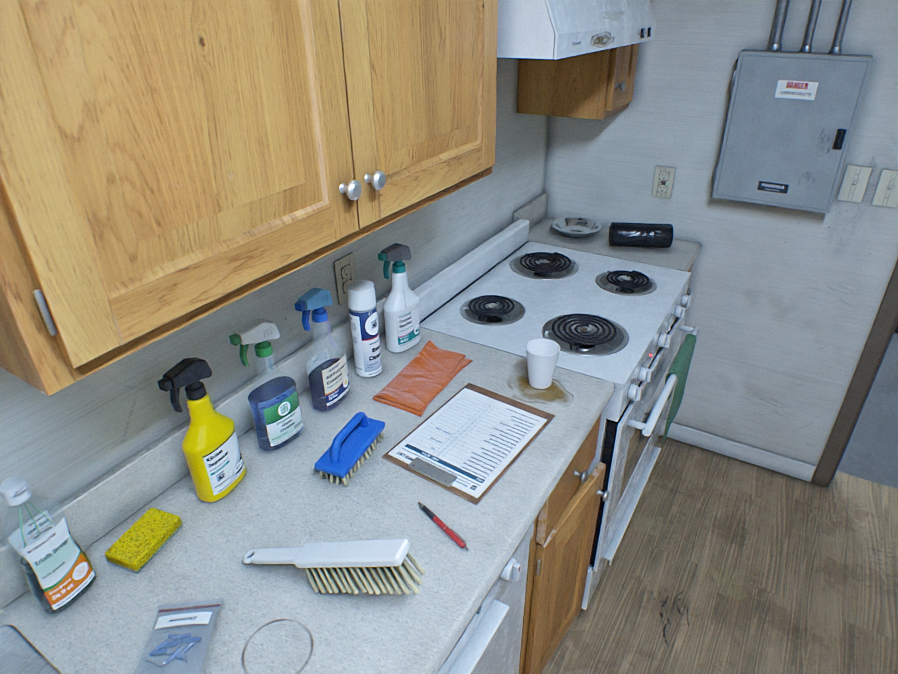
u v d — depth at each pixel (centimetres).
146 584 92.6
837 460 225.0
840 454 223.4
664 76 198.9
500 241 199.5
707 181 206.5
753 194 190.9
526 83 195.4
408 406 131.9
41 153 51.4
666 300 176.5
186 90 62.2
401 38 90.4
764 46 179.8
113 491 100.8
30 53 48.7
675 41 192.4
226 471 108.1
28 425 87.4
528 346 137.0
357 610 88.3
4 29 46.5
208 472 104.6
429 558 96.6
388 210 98.8
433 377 142.1
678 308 182.6
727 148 189.0
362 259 148.8
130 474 103.0
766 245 205.3
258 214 75.7
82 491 96.7
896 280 187.3
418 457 117.5
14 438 86.0
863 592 188.9
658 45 195.6
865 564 198.5
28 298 55.4
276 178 76.2
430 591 91.1
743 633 178.4
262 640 84.2
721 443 247.4
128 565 93.9
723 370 234.2
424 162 105.3
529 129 214.4
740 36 182.0
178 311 68.3
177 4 58.7
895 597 186.6
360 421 119.3
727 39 184.3
